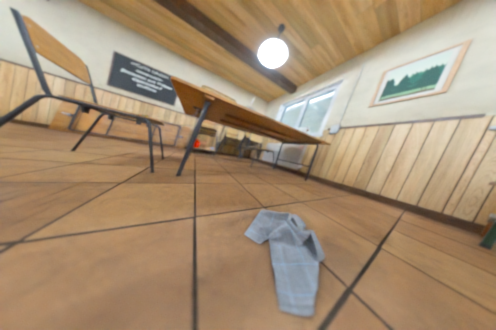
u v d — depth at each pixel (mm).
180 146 2350
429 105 911
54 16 1423
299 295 186
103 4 1459
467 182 716
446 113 838
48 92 439
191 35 1655
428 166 846
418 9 994
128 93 1895
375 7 1031
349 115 1389
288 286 198
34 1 1342
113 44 1697
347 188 1219
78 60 597
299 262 233
